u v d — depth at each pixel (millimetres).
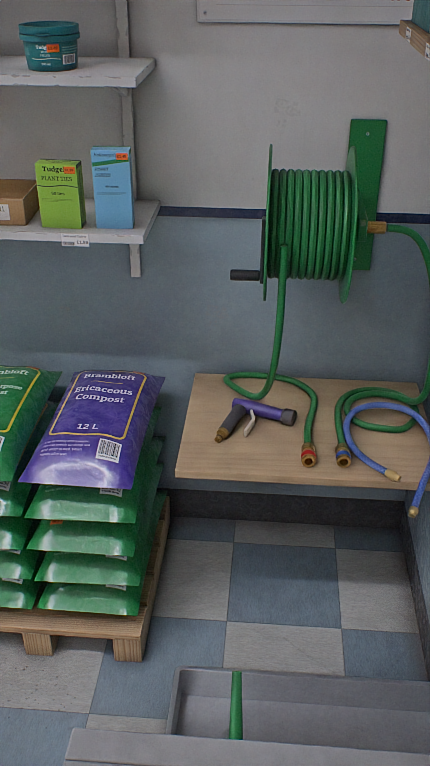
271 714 1720
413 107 1692
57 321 2039
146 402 1880
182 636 1959
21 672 1862
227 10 1614
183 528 2311
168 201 1846
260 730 1686
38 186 1627
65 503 1710
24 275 1977
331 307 1955
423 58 1639
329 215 1516
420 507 2024
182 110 1734
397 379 2048
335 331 1989
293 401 1961
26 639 1876
